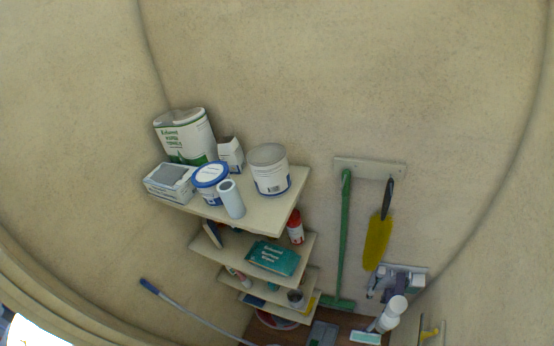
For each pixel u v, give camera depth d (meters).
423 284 0.773
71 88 0.369
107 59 0.456
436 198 0.570
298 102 0.553
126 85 0.548
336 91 0.497
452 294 0.600
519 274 0.273
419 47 0.358
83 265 0.427
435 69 0.371
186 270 0.892
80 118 0.418
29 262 0.224
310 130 0.595
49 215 0.336
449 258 0.709
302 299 0.890
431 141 0.476
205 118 0.626
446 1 0.271
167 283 0.775
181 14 0.480
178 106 0.722
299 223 0.771
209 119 0.706
